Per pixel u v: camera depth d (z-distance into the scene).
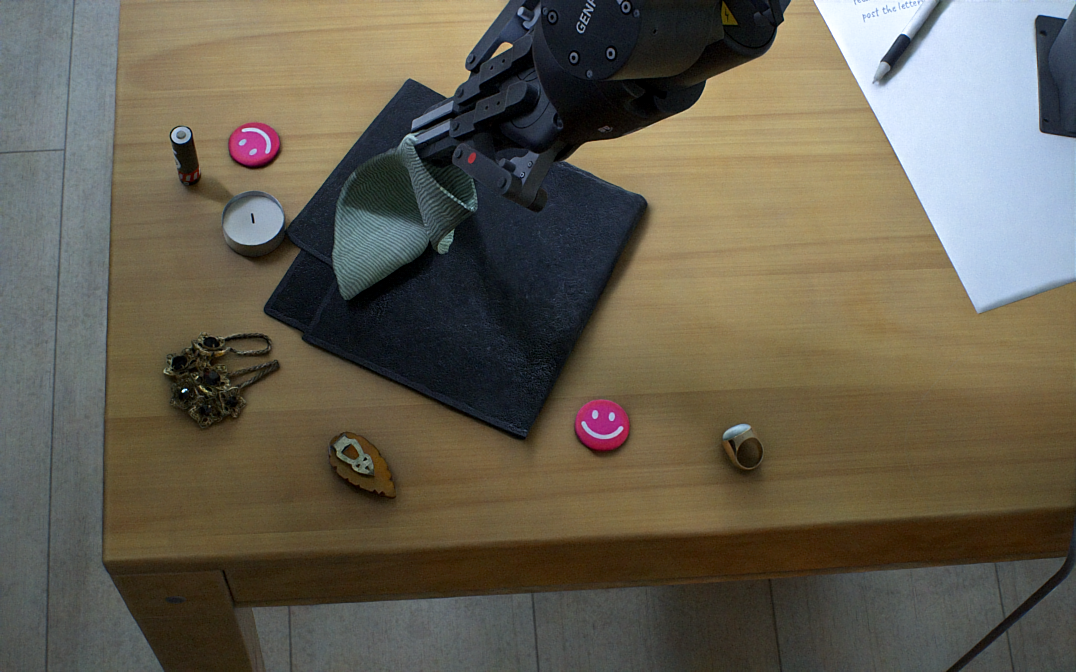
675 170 1.085
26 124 1.933
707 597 1.750
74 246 1.872
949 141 1.107
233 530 0.968
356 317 1.021
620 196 1.060
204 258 1.038
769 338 1.040
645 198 1.075
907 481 1.006
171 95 1.085
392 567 1.015
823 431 1.016
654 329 1.037
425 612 1.726
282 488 0.981
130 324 1.017
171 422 0.993
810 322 1.046
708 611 1.744
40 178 1.905
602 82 0.781
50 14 1.998
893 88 1.122
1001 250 1.076
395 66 1.104
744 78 1.117
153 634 1.093
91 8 2.004
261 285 1.033
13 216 1.883
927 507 1.000
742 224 1.071
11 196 1.893
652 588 1.751
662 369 1.027
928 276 1.065
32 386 1.800
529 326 1.024
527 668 1.708
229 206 1.042
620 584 1.077
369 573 1.022
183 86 1.089
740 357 1.033
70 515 1.743
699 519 0.989
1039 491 1.009
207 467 0.983
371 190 1.036
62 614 1.699
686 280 1.052
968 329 1.051
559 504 0.987
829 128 1.105
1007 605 1.765
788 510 0.994
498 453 0.998
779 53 1.128
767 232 1.070
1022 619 1.760
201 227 1.047
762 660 1.726
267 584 1.028
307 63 1.101
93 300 1.846
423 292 1.029
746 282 1.055
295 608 1.719
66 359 1.815
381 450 0.994
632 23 0.699
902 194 1.088
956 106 1.119
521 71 0.852
